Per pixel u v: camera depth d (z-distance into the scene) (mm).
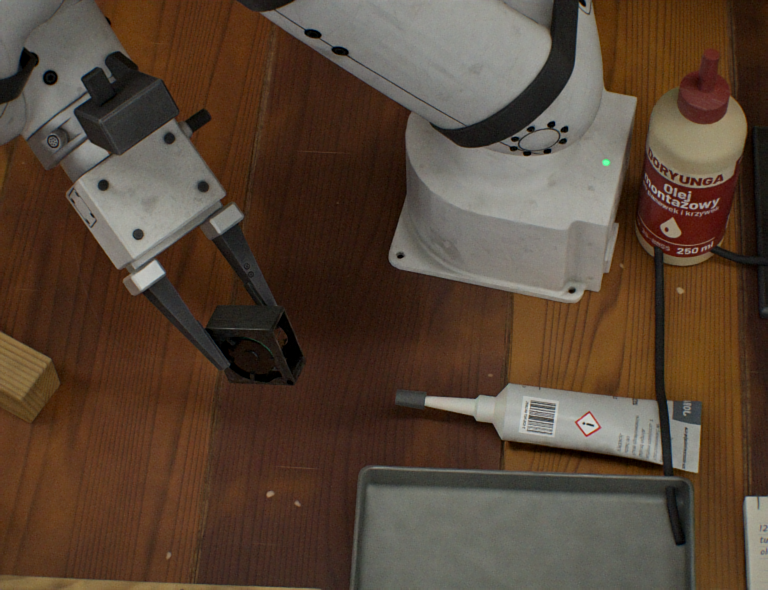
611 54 1259
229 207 1031
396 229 1178
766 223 1165
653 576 1041
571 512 1066
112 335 1147
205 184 1010
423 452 1095
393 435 1102
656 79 1246
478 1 841
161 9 1296
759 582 1028
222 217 1029
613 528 1059
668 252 1147
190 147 1011
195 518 1075
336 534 1067
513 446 1095
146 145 1004
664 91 1240
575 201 1099
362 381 1123
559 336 1136
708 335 1132
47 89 987
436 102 878
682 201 1098
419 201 1134
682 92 1050
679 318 1140
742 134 1068
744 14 1276
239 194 1204
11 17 900
